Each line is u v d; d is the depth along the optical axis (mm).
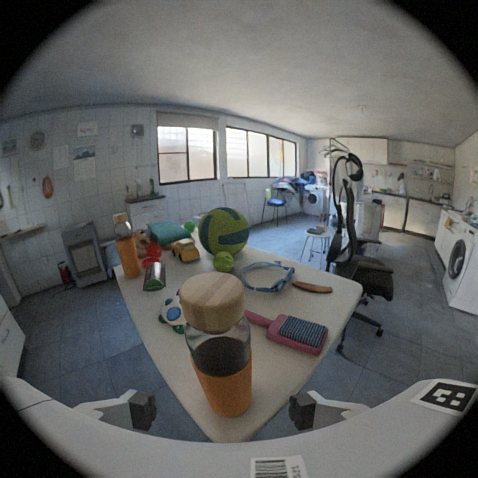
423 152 2646
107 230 2098
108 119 1674
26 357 608
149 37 701
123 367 871
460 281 924
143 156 2200
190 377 269
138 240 786
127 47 730
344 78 1314
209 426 181
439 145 2257
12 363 400
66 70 647
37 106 845
